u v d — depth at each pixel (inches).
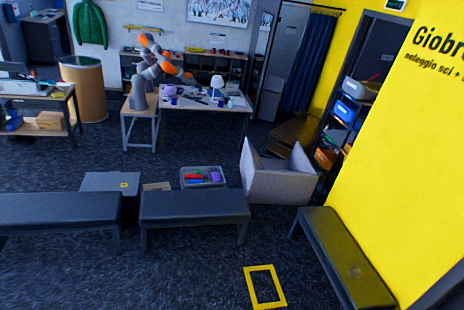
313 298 93.16
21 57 213.94
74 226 83.42
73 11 170.92
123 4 177.50
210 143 167.05
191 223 92.70
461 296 64.04
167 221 89.70
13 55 202.48
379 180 83.25
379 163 83.29
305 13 203.86
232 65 215.36
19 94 120.54
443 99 64.44
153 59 184.76
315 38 174.14
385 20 138.74
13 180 117.58
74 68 145.58
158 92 159.35
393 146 78.29
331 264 83.22
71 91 134.16
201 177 109.34
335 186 104.36
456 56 61.65
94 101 160.51
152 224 89.25
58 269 88.32
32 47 222.85
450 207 62.73
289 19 204.14
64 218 82.23
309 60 181.56
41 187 116.63
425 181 68.72
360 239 91.06
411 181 72.57
